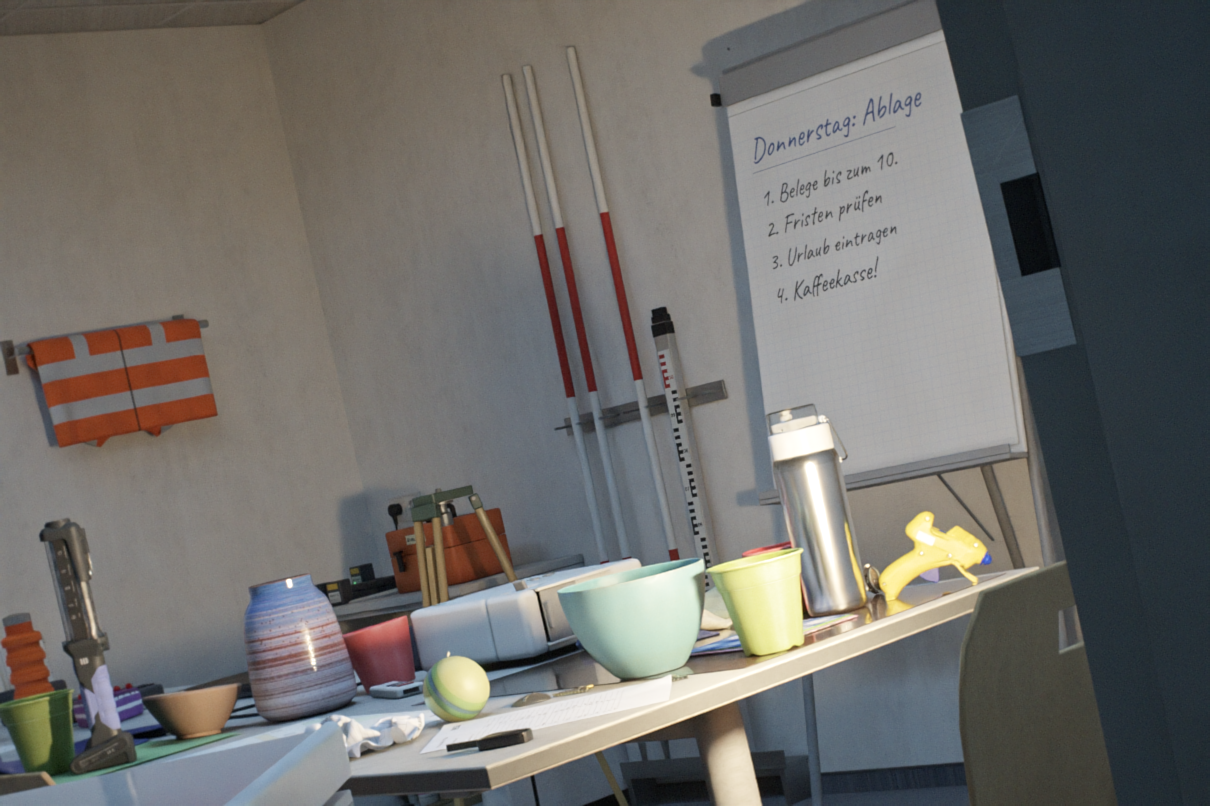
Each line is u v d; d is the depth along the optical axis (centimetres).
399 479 664.0
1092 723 207.0
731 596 251.8
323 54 658.7
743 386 559.9
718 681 237.9
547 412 613.0
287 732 288.4
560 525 616.5
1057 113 83.7
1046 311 87.3
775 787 572.9
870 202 467.4
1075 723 204.9
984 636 193.2
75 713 376.9
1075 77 82.9
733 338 559.7
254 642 303.8
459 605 314.3
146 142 641.1
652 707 228.6
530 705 256.5
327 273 673.4
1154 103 80.6
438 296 638.1
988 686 194.4
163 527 623.8
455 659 255.3
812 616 281.9
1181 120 79.9
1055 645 201.3
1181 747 84.1
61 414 590.0
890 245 463.5
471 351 631.6
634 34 567.2
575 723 229.4
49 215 613.4
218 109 661.8
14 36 613.9
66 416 591.1
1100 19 81.7
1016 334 88.5
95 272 621.4
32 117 614.3
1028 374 88.4
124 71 639.4
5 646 375.6
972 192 447.5
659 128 566.3
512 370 620.5
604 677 268.0
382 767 228.2
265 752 171.6
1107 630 87.6
